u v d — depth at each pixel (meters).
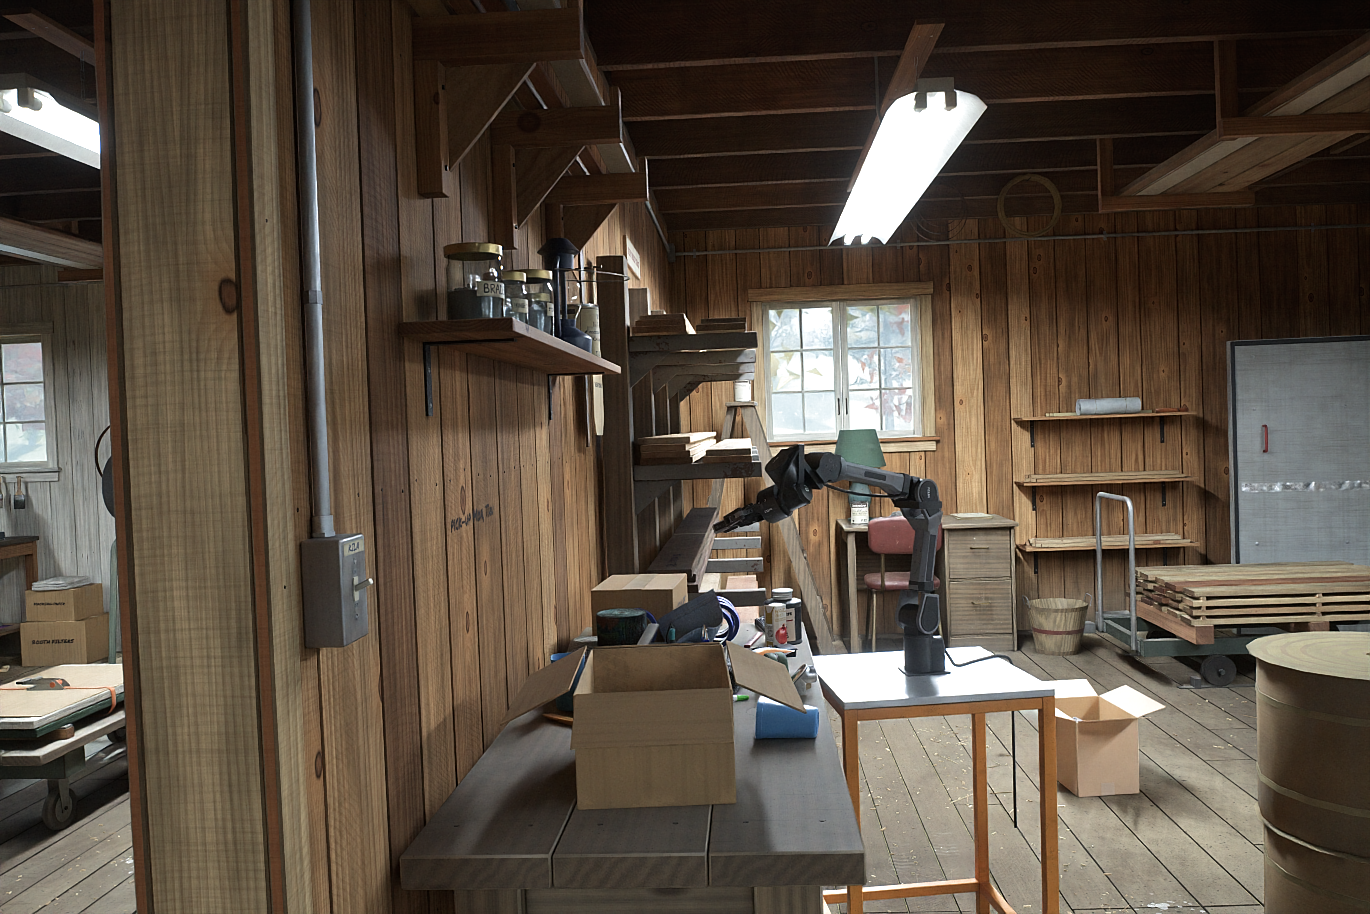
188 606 0.997
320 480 1.122
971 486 6.636
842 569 6.592
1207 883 2.979
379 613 1.328
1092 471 6.593
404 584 1.426
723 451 3.214
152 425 0.994
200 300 0.988
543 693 1.503
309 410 1.122
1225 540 6.558
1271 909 2.432
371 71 1.362
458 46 1.533
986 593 6.070
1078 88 4.071
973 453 6.630
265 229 1.008
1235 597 5.072
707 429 6.718
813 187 5.947
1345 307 6.482
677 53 3.547
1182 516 6.569
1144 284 6.546
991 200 6.493
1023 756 4.178
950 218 6.511
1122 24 3.464
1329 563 5.732
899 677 2.329
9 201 5.522
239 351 0.989
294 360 1.102
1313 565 5.704
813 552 6.701
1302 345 6.098
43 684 3.994
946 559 6.062
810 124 4.734
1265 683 2.416
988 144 5.290
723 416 6.711
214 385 0.990
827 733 1.758
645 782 1.442
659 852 1.287
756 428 6.093
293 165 1.114
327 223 1.202
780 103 4.135
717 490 6.132
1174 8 3.453
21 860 3.445
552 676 1.604
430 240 1.599
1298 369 6.106
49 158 4.932
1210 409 6.543
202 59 0.983
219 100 0.983
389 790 1.337
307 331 1.119
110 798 4.044
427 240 1.584
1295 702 2.312
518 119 2.002
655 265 5.671
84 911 3.051
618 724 1.374
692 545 3.833
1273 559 6.160
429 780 1.501
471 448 1.795
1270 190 6.398
